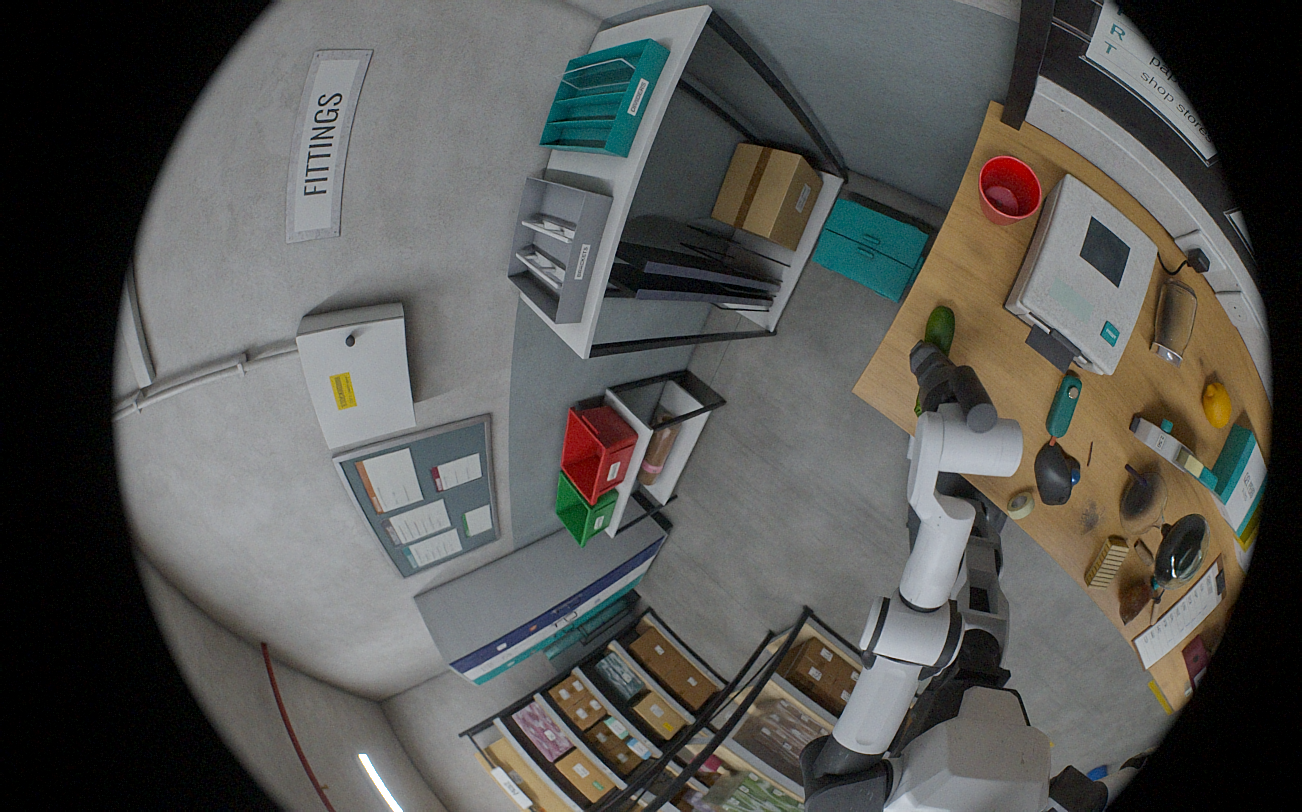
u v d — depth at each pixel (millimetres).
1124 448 246
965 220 391
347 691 923
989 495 450
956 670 361
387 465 829
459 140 517
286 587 526
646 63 415
